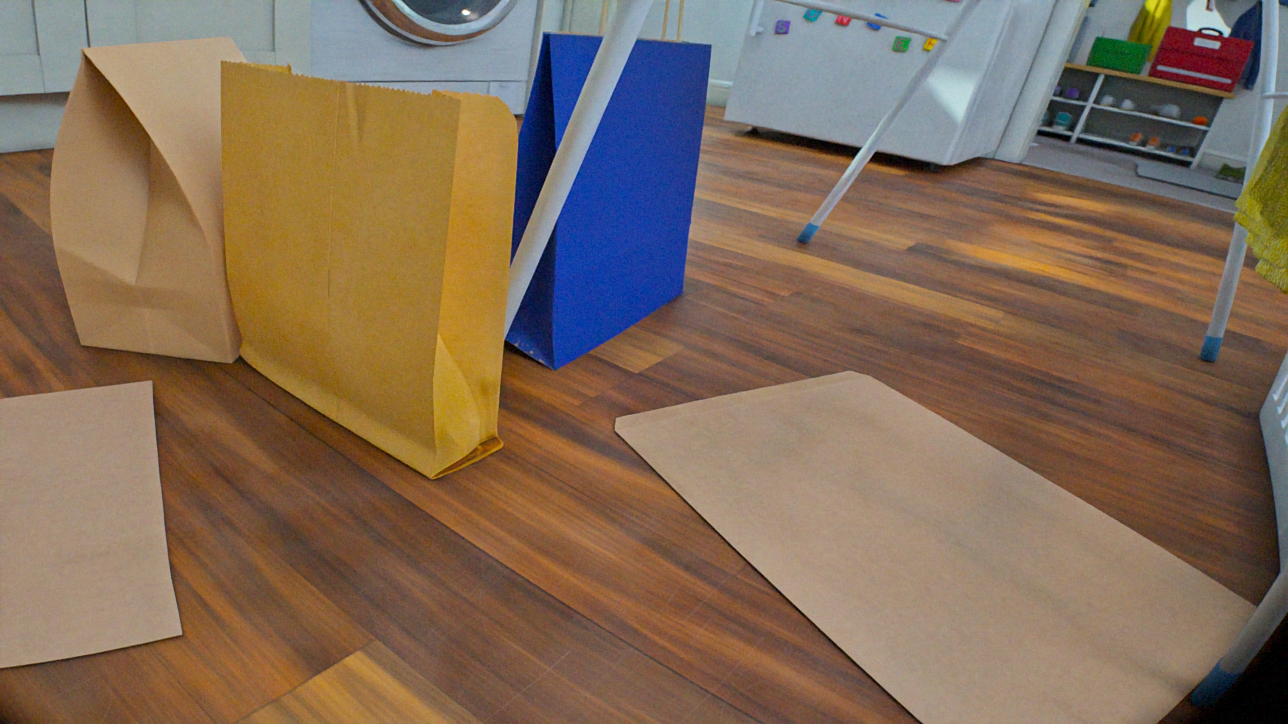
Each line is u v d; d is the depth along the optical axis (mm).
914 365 631
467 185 359
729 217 1063
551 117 487
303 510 371
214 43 520
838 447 484
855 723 276
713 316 690
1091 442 527
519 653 299
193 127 458
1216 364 710
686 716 275
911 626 330
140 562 316
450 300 396
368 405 424
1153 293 940
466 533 370
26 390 439
